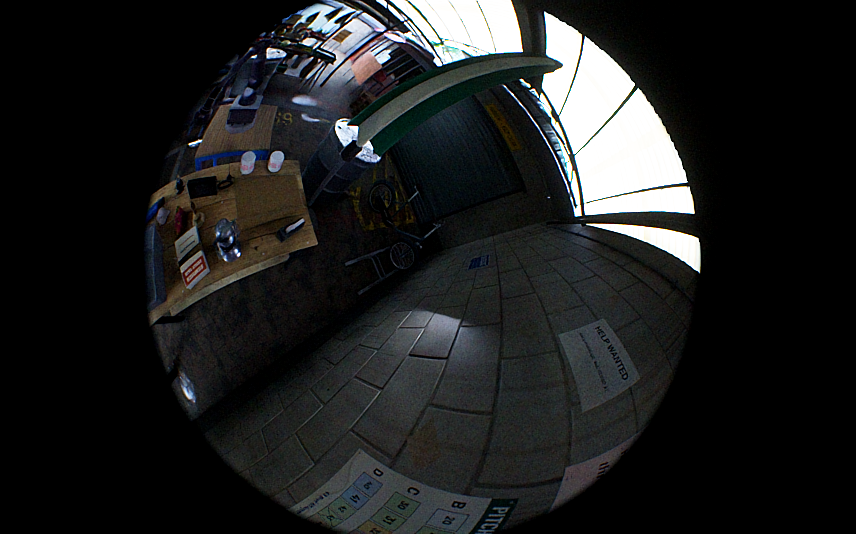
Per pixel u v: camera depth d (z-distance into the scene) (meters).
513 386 0.286
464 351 0.509
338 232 1.711
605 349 0.170
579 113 0.432
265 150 0.412
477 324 0.636
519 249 1.403
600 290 0.358
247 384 0.387
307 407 0.340
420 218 3.578
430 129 2.713
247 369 0.484
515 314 0.577
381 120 0.479
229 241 0.238
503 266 1.167
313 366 0.649
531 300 0.606
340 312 1.506
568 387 0.180
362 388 0.453
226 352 0.367
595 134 0.392
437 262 2.402
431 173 3.090
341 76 1.803
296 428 0.216
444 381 0.406
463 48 0.862
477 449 0.155
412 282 1.783
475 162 2.612
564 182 1.337
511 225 2.689
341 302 1.551
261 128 0.326
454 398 0.330
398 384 0.445
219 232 0.181
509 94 1.220
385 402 0.372
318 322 1.254
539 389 0.231
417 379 0.449
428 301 1.098
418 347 0.632
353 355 0.701
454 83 0.321
